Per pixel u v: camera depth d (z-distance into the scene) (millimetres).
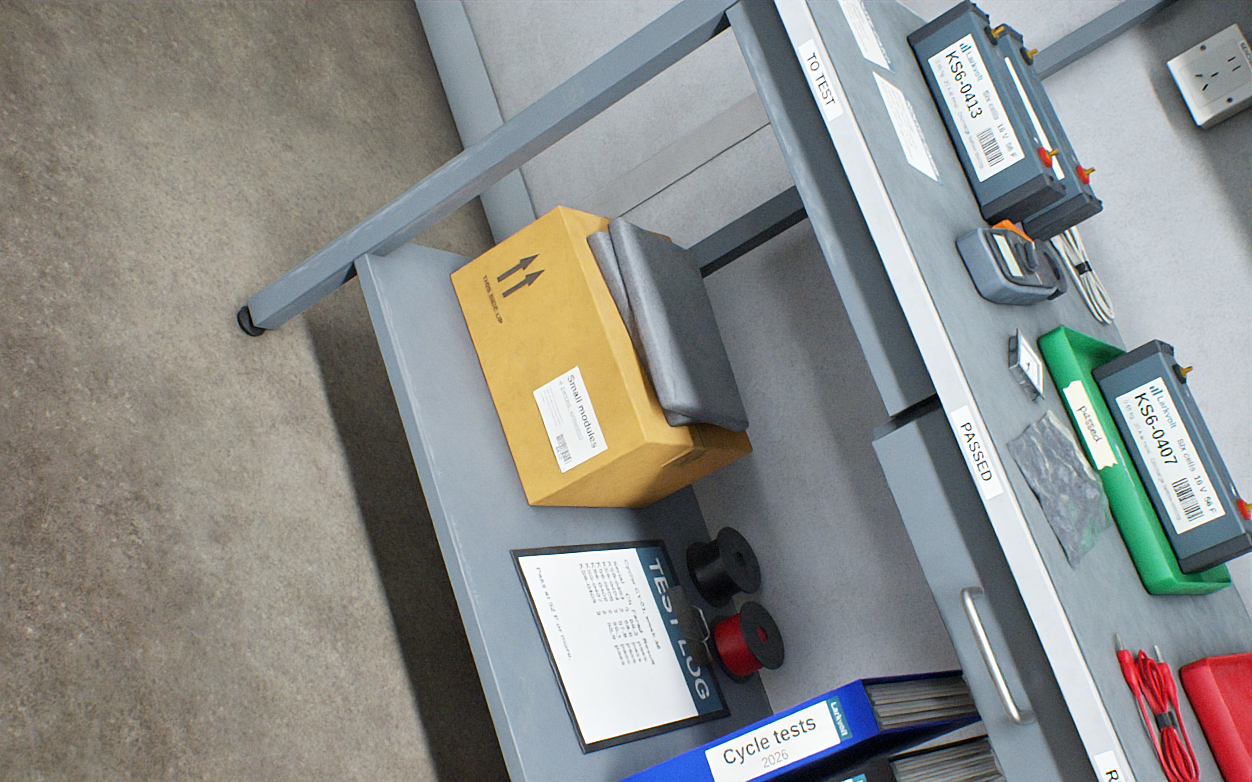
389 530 1990
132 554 1651
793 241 2224
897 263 1455
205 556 1729
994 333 1538
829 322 2183
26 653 1499
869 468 2131
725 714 2009
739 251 2188
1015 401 1496
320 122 2265
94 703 1534
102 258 1806
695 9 1634
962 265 1554
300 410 1958
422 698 1901
